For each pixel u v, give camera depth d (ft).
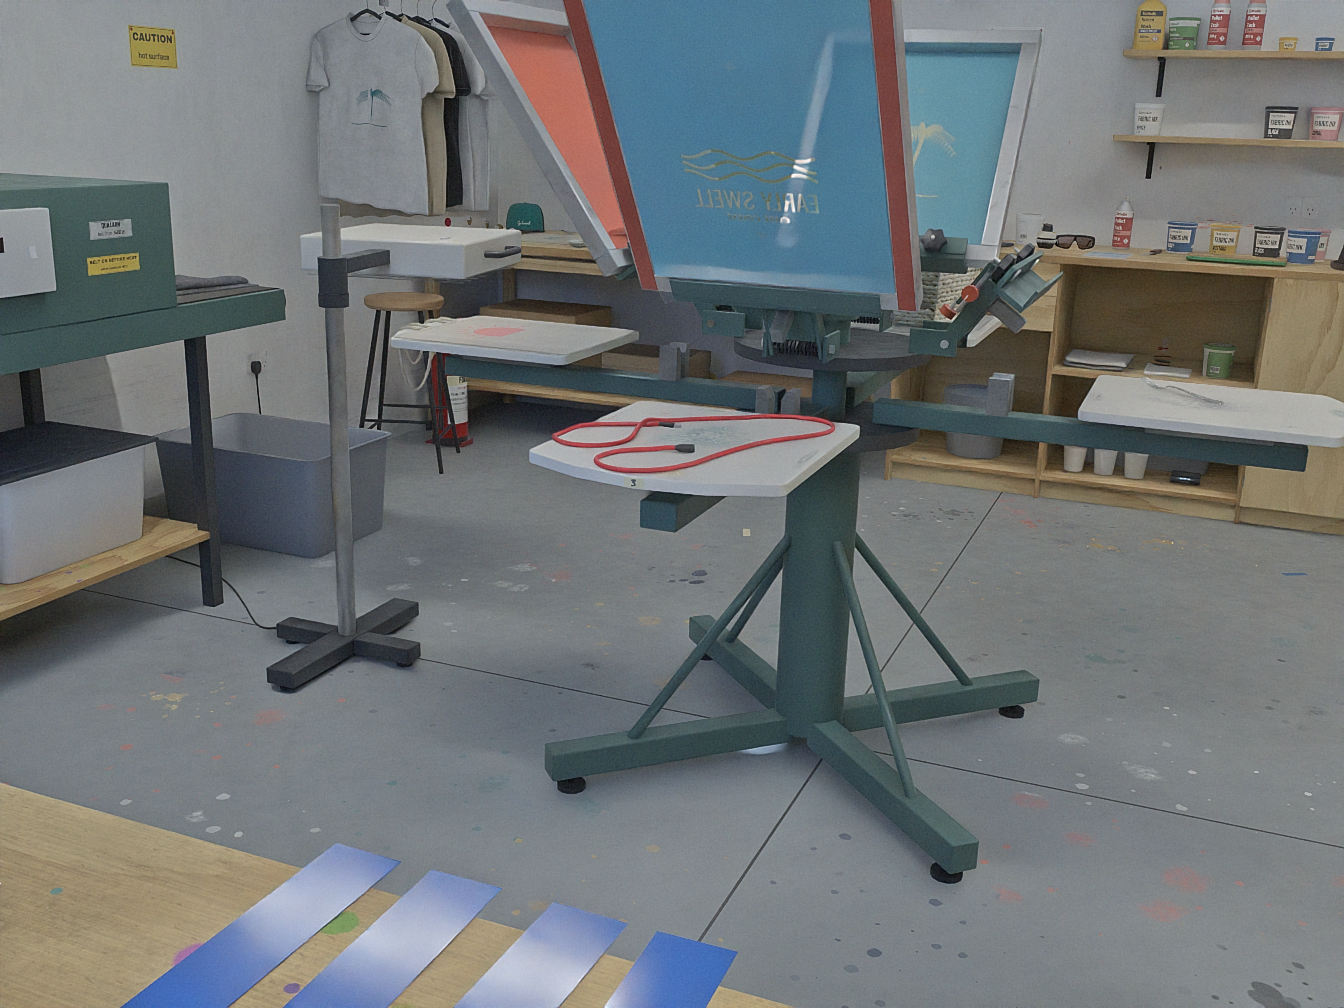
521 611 12.235
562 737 9.794
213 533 11.966
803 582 9.168
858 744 9.127
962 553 14.257
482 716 10.095
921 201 10.030
